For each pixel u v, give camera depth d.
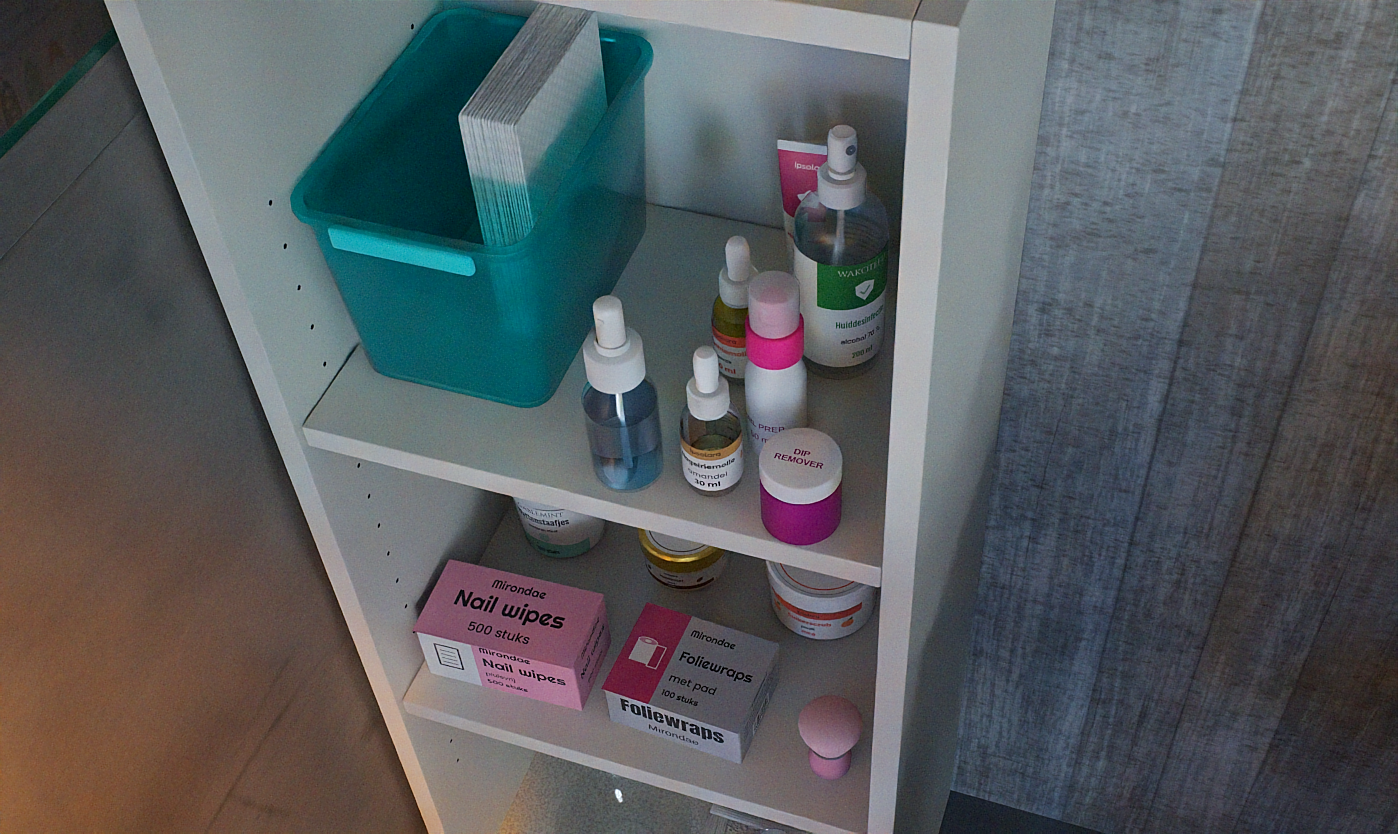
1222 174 0.920
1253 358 1.014
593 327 0.990
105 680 0.861
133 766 0.906
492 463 0.919
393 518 1.099
